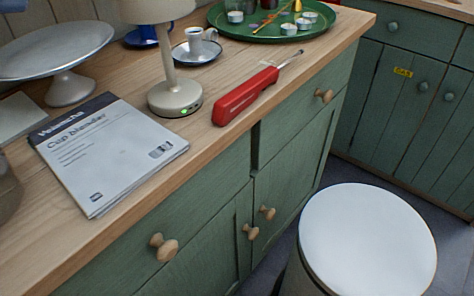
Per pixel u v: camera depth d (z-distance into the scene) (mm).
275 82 478
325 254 557
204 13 771
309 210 639
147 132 387
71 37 481
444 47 881
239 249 777
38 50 452
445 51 886
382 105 1167
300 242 589
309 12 691
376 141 1285
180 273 568
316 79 650
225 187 532
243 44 609
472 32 794
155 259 450
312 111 731
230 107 396
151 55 591
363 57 1107
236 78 505
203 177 452
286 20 700
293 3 737
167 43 382
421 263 525
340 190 673
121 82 514
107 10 609
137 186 330
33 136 393
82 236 286
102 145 372
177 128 409
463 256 1082
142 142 373
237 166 531
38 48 458
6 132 411
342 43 611
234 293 1055
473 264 1049
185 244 516
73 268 281
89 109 435
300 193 1091
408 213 613
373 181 1415
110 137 383
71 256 272
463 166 1052
